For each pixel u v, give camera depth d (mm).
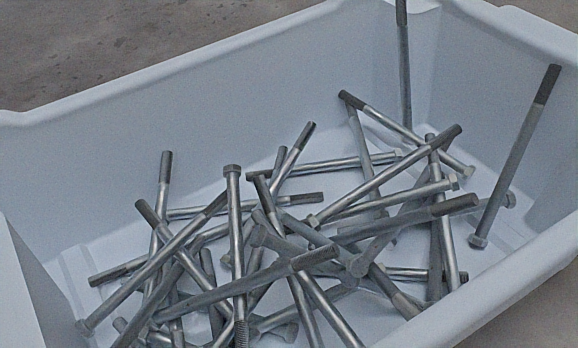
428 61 576
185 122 516
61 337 357
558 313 442
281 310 429
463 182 551
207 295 400
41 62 782
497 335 432
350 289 429
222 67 509
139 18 861
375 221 482
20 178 456
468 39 526
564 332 430
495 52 504
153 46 795
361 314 450
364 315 449
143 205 478
